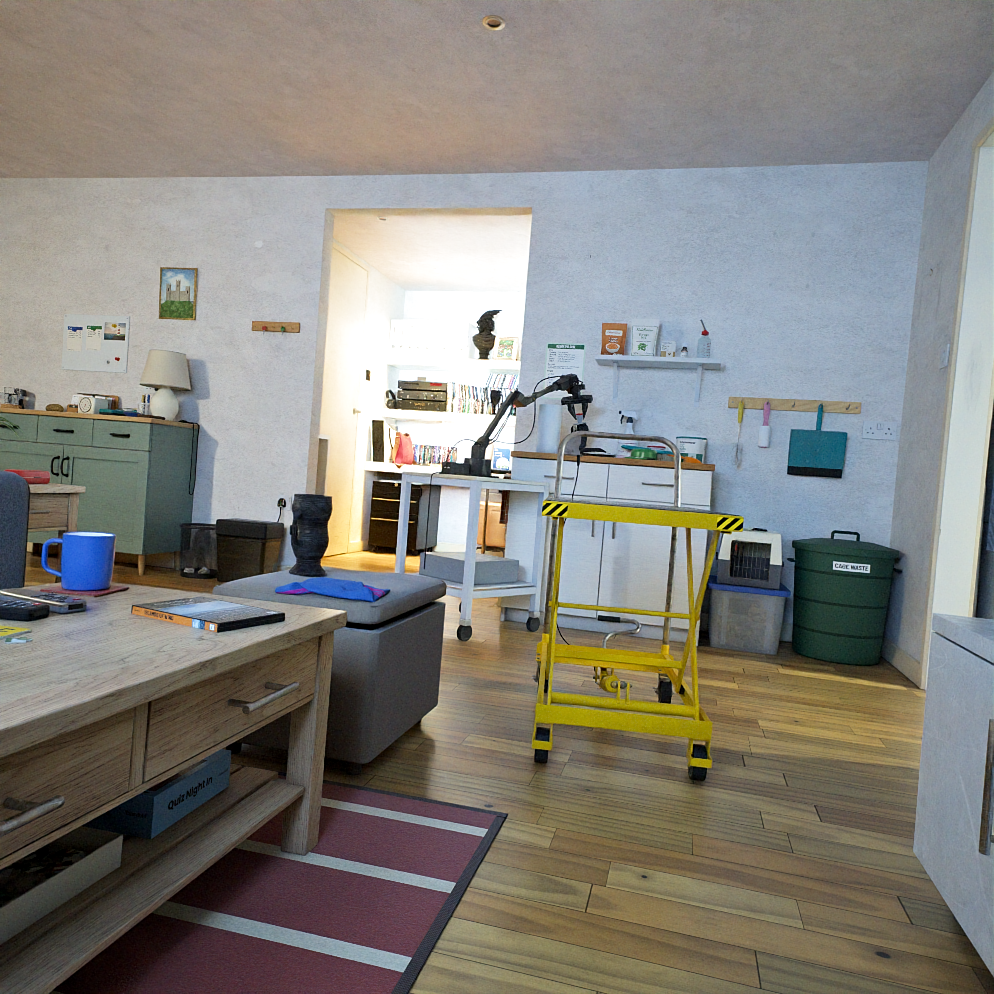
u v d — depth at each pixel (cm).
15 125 407.6
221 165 435.5
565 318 404.9
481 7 271.6
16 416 439.2
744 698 264.3
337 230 534.8
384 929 114.3
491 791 168.2
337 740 168.1
